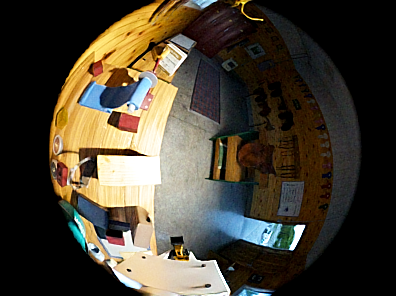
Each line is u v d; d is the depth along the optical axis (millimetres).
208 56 2188
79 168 123
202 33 1286
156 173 271
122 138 270
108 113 224
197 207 1485
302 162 1669
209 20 797
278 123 2404
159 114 378
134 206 265
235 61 2461
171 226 1124
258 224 3729
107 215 154
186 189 1400
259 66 2361
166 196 1178
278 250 1177
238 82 3389
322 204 820
